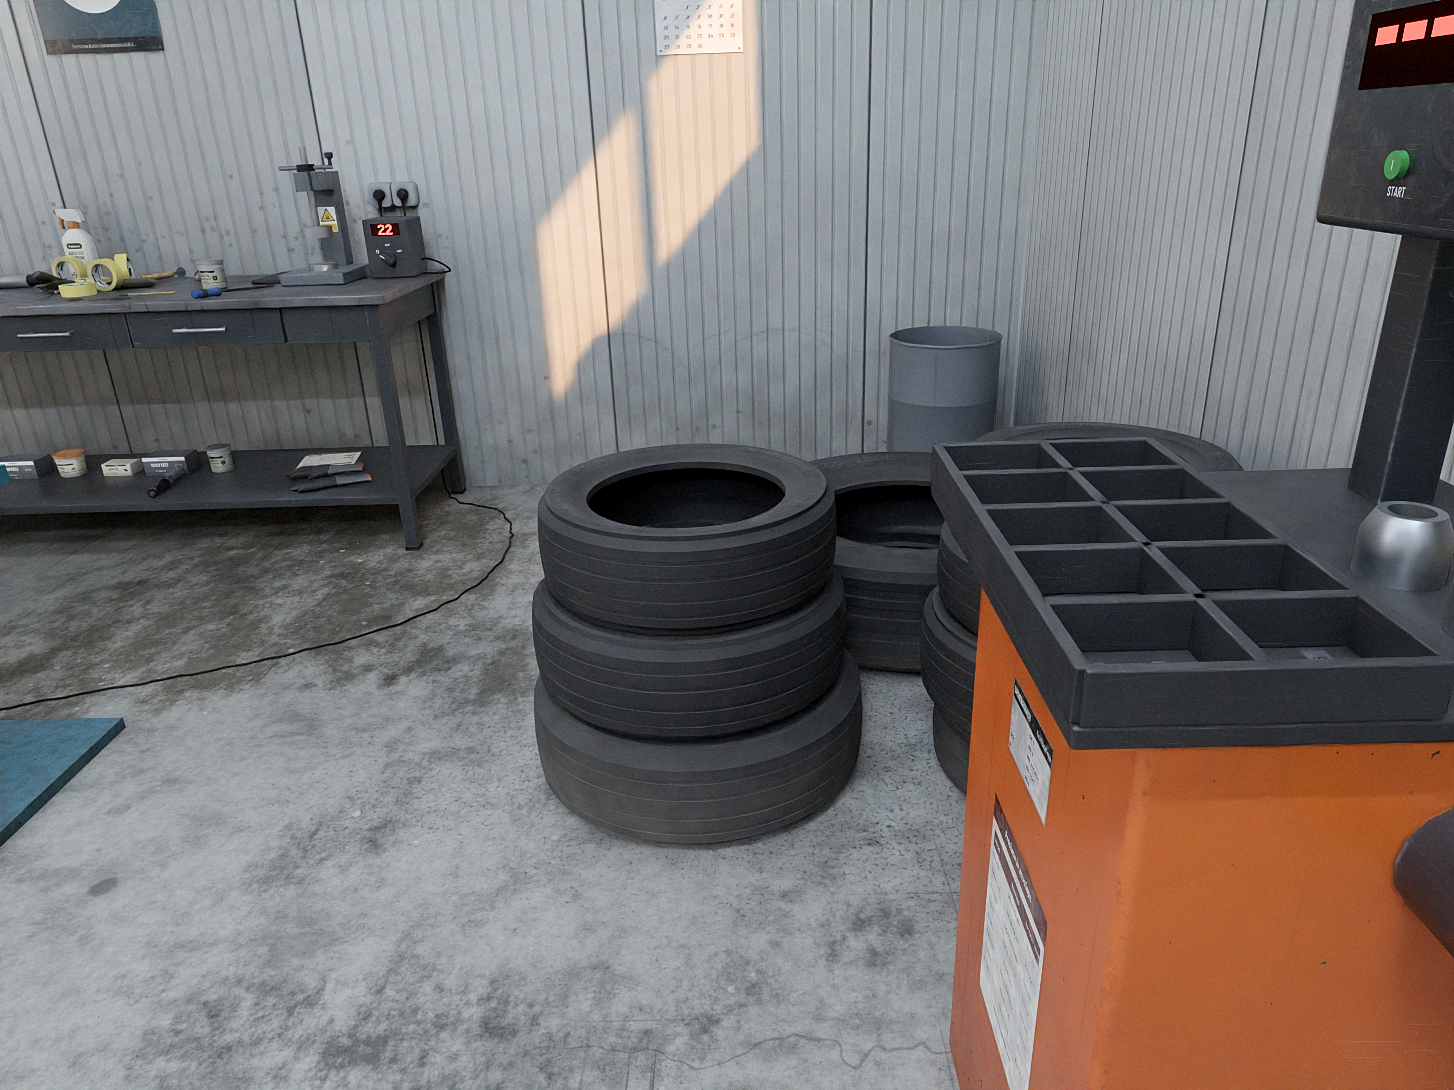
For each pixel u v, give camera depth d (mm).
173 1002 1626
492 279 3765
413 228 3477
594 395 3932
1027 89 3499
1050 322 3437
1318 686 671
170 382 3928
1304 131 1864
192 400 3955
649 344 3853
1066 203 3235
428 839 1991
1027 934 1036
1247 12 2060
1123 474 1067
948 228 3679
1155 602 767
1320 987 801
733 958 1674
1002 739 1120
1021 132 3552
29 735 2349
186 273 3767
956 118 3536
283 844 1991
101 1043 1555
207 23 3444
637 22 3430
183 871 1925
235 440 4017
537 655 2016
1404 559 861
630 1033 1540
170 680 2637
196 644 2828
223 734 2380
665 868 1888
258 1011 1603
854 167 3602
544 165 3609
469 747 2294
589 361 3881
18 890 1890
